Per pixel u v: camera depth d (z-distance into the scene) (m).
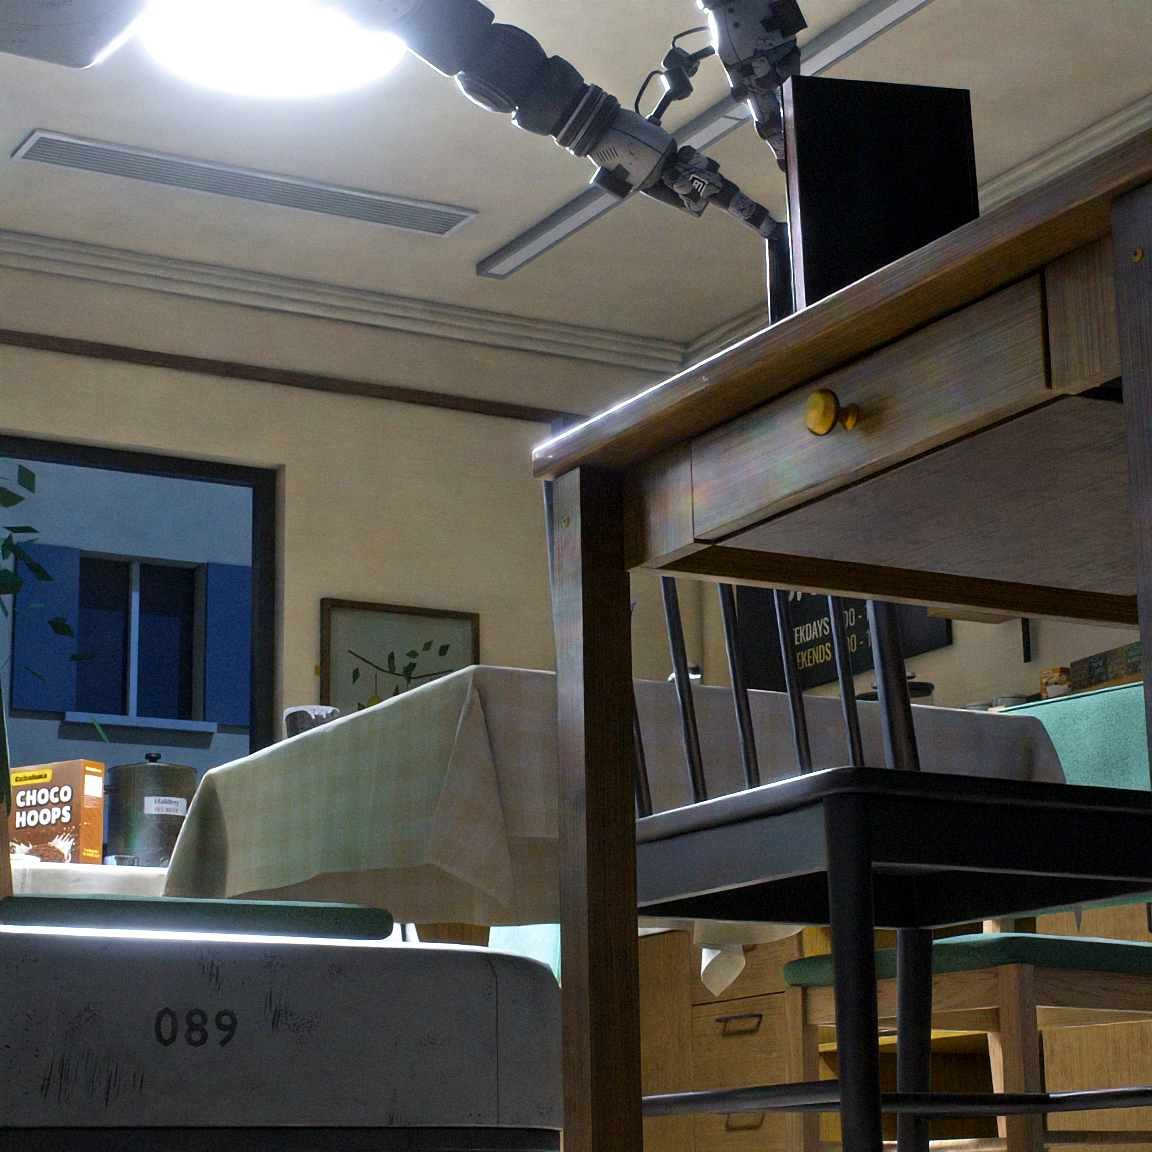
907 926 2.587
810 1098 2.087
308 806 3.421
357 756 3.310
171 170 7.041
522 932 5.478
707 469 2.040
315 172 7.088
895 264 1.769
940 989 3.683
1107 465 1.864
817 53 6.354
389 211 7.356
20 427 7.412
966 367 1.771
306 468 7.839
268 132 6.821
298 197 7.242
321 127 6.798
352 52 5.398
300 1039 1.423
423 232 7.504
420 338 8.136
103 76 6.467
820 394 1.861
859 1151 2.013
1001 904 2.493
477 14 2.157
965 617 7.008
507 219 7.454
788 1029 3.868
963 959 3.635
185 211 7.337
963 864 2.138
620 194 2.213
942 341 1.797
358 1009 1.446
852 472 1.877
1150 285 1.565
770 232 2.218
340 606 7.772
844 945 2.054
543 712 3.100
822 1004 3.840
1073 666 6.630
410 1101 1.452
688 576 2.158
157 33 5.291
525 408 8.253
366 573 7.863
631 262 7.813
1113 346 1.647
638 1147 2.033
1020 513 1.987
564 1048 2.064
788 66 2.223
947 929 6.809
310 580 7.765
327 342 7.968
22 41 2.022
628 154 2.182
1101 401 1.716
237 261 7.727
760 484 1.973
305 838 3.421
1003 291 1.745
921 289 1.755
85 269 7.595
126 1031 1.369
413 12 2.112
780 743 3.259
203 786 3.723
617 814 2.088
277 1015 1.419
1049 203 1.634
